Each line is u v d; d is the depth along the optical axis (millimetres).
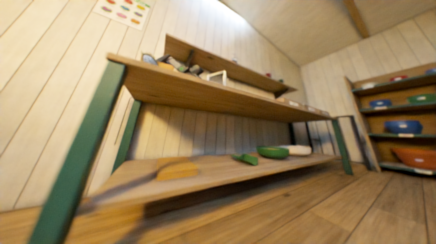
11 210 447
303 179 890
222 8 1542
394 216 498
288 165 675
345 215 492
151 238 353
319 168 1223
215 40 1307
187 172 454
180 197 581
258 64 1642
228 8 1617
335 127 1184
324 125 1870
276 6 1517
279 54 2093
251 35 1752
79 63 663
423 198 669
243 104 730
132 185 357
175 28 1068
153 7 1015
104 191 317
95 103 279
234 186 726
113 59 314
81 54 677
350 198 634
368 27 1530
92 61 695
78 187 234
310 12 1504
